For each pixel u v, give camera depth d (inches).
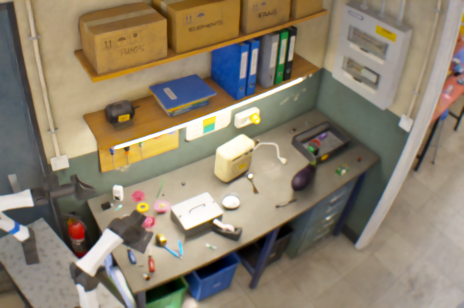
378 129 81.60
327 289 79.07
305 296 79.10
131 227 52.54
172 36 65.58
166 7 65.43
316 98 102.95
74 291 61.03
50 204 81.77
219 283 83.64
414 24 68.21
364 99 85.55
